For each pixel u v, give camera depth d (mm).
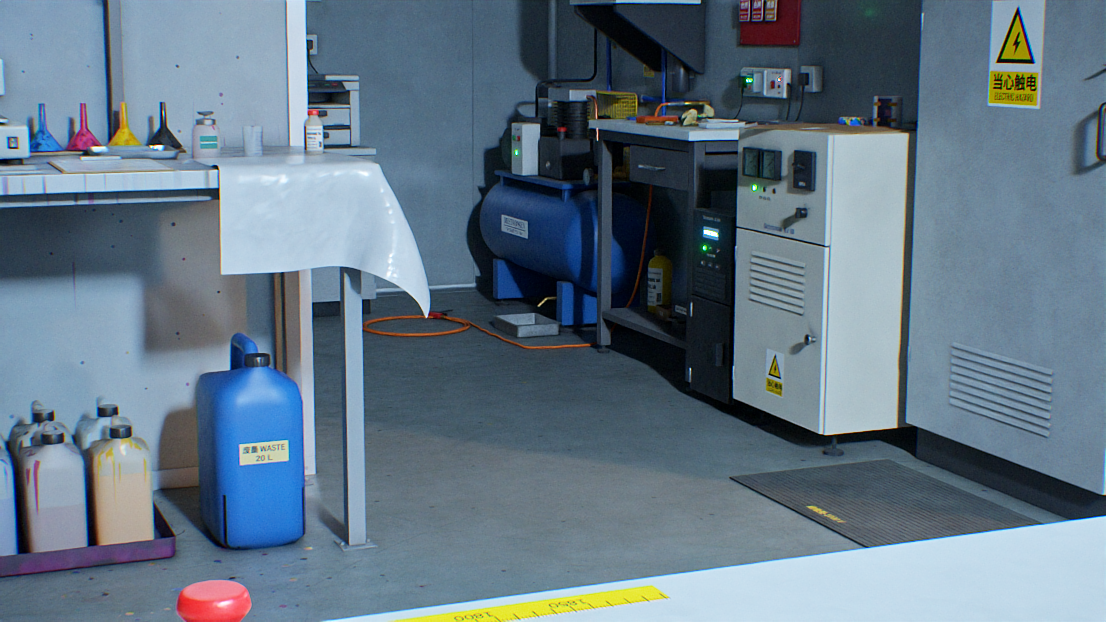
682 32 6200
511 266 7176
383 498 4193
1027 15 3999
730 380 5104
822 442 4783
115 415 3899
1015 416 4131
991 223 4177
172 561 3688
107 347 4167
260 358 3723
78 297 4120
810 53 5556
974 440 4298
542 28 7560
